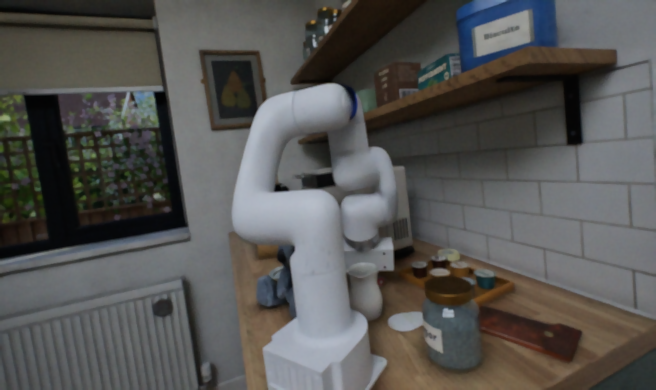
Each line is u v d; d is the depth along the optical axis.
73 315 1.267
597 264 0.556
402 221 0.898
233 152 1.580
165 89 1.504
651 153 0.467
